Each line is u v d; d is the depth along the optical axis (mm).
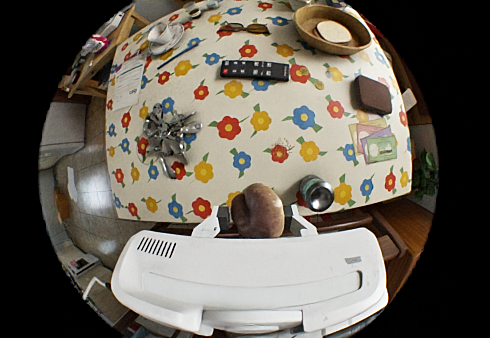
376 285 58
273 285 81
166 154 418
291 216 142
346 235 103
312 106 350
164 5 560
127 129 458
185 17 370
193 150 420
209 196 427
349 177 353
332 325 52
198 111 404
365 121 324
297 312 60
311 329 50
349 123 336
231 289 82
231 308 71
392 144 308
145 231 120
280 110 367
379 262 72
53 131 894
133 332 1754
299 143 369
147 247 105
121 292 61
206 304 73
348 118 335
